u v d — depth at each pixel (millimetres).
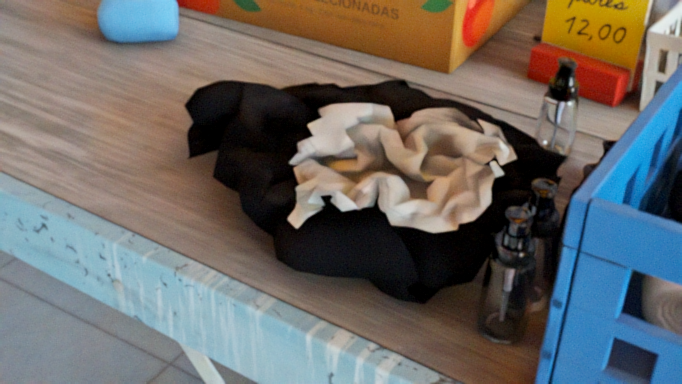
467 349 559
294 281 614
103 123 805
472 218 536
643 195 577
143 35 940
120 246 644
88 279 689
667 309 548
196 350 649
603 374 455
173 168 740
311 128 606
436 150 612
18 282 1641
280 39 982
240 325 602
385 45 935
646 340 430
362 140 617
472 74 915
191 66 916
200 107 717
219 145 752
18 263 1690
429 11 889
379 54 944
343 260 588
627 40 846
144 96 854
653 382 440
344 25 949
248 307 589
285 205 626
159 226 667
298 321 576
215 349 633
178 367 1461
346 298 600
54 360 1468
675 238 396
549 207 556
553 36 899
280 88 815
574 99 732
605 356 450
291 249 604
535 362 551
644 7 821
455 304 597
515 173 663
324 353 564
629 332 434
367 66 926
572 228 425
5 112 818
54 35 976
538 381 482
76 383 1424
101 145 770
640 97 878
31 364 1458
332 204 620
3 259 1699
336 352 557
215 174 678
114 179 723
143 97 852
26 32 981
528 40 998
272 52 952
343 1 935
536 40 995
